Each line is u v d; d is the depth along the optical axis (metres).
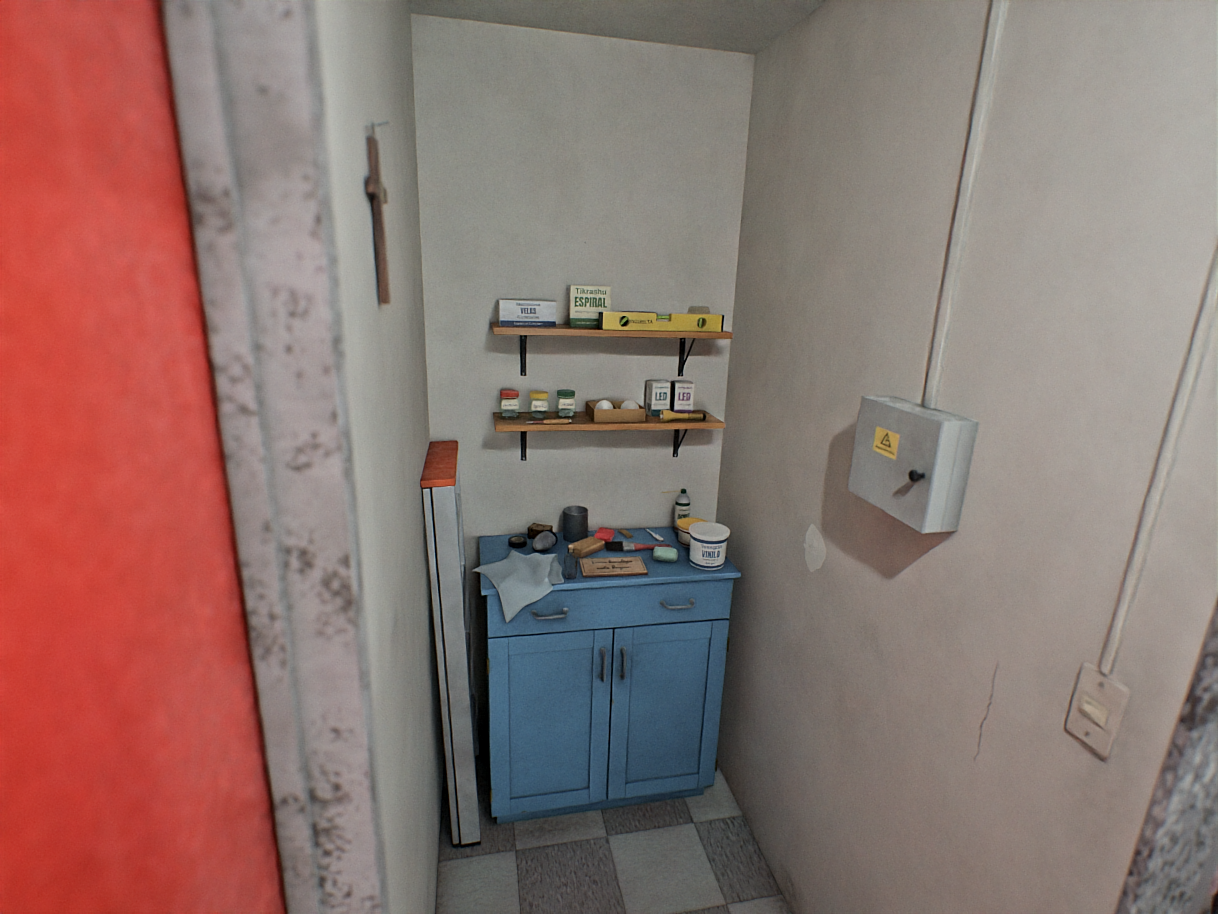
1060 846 1.002
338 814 0.825
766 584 2.004
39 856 0.378
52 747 0.392
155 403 0.530
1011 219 1.063
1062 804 0.997
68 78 0.425
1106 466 0.914
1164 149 0.827
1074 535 0.965
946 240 1.210
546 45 1.864
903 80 1.318
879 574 1.438
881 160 1.394
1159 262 0.837
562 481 2.249
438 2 1.692
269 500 0.688
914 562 1.321
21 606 0.369
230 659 0.674
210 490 0.635
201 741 0.600
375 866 0.860
